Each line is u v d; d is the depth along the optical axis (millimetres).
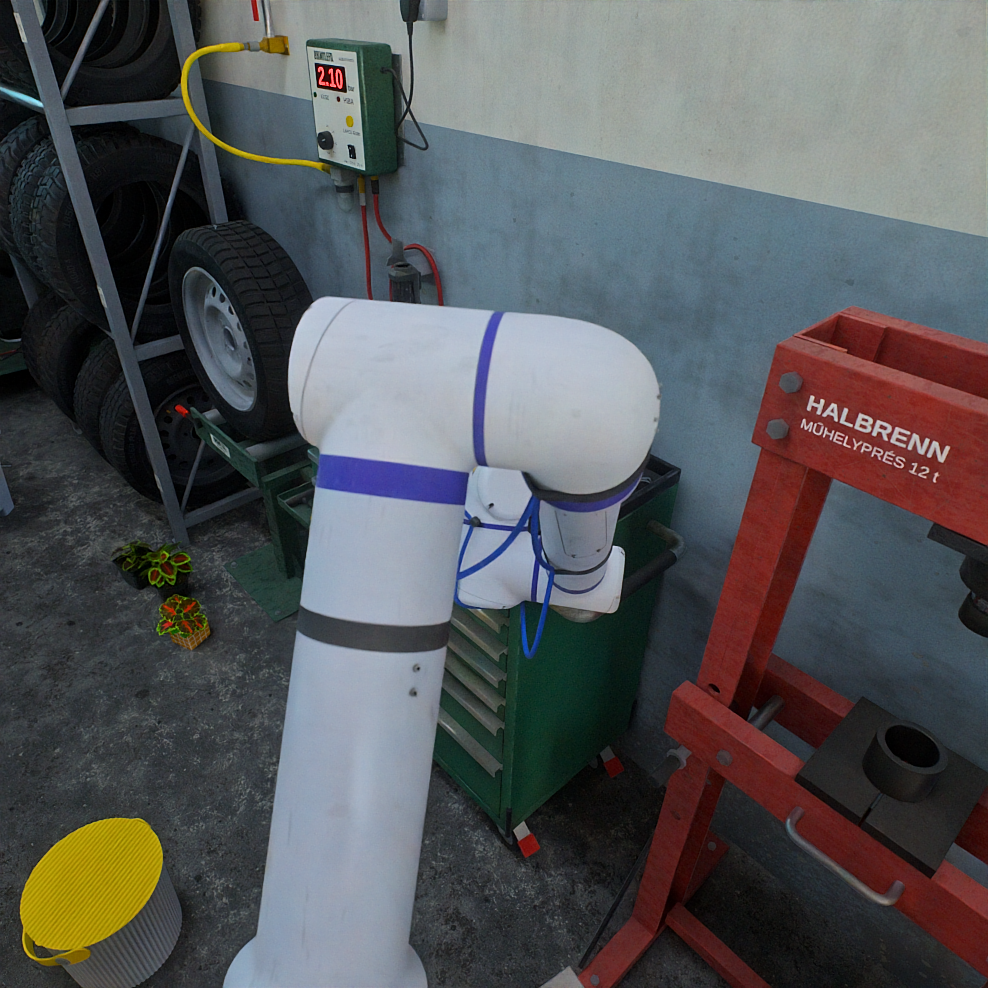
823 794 990
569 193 1405
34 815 1845
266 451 2106
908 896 951
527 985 1544
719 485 1408
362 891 517
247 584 2543
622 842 1802
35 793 1895
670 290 1320
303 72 1896
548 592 906
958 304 988
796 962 1586
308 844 516
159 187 2511
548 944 1610
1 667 2237
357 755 513
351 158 1717
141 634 2355
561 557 842
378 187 1773
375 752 516
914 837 936
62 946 1369
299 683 533
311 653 526
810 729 1171
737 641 1062
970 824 1020
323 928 512
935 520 743
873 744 992
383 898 526
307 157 2037
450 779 1940
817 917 1662
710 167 1173
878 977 1565
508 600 1066
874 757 986
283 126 2067
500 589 1057
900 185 984
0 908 1660
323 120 1750
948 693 1220
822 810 1006
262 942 537
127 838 1541
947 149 929
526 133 1426
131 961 1479
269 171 2223
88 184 2034
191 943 1604
